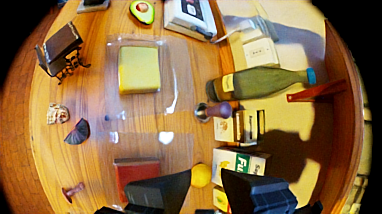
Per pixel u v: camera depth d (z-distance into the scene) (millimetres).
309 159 191
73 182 168
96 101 187
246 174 83
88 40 144
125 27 181
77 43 86
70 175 165
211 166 375
